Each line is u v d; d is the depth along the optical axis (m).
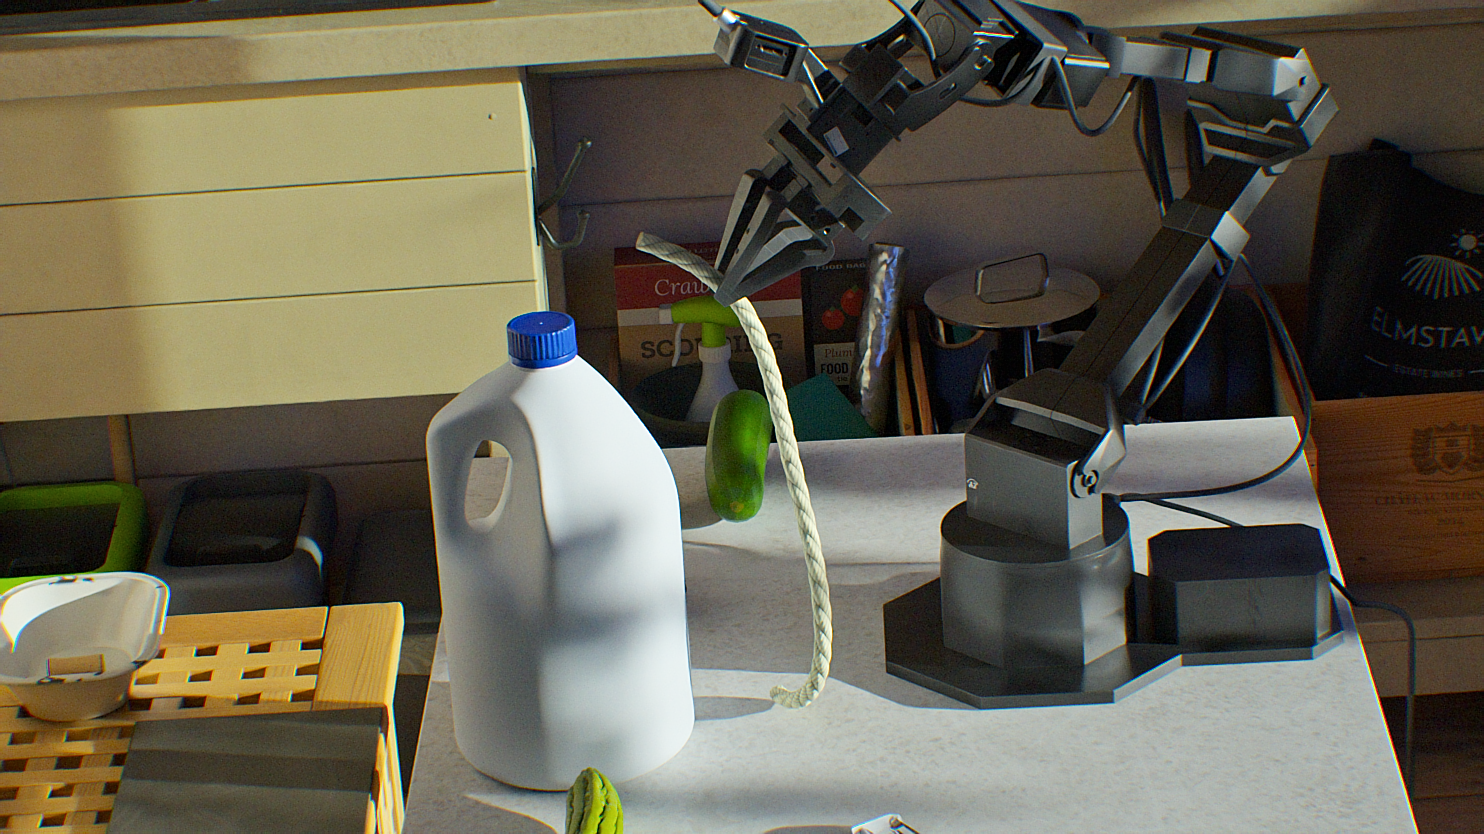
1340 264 4.134
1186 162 4.196
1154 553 2.587
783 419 2.441
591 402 2.391
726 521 2.809
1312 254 4.191
